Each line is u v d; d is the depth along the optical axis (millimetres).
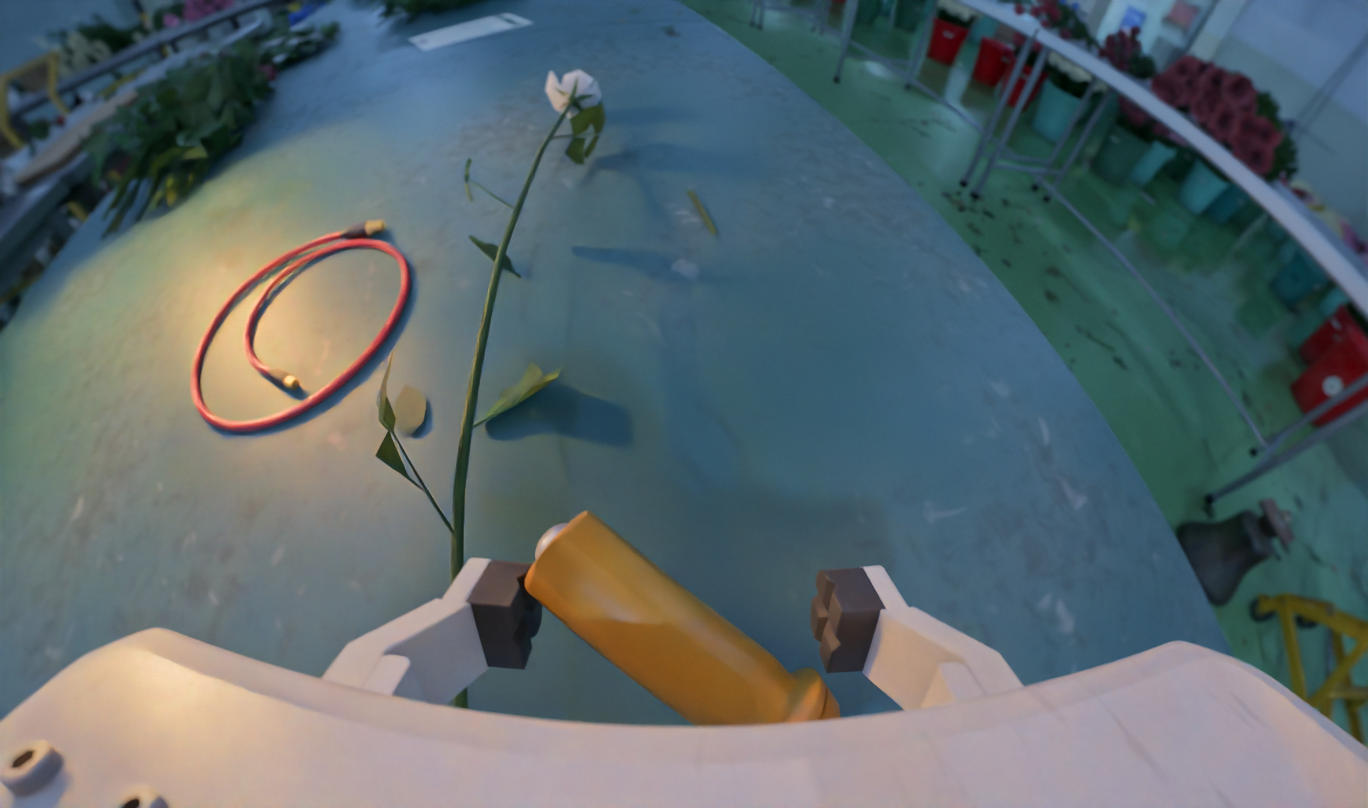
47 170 388
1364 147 3442
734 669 81
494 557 199
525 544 204
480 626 81
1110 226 2142
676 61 557
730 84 517
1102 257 1906
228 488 193
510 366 256
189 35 1526
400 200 340
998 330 314
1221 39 4735
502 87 482
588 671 178
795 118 473
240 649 152
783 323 292
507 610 80
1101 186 2487
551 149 392
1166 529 235
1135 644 194
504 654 84
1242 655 871
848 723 51
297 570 179
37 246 371
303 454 212
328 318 265
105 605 140
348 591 179
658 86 495
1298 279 2085
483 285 289
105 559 153
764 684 81
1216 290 2042
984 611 204
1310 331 2156
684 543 213
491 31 642
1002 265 1692
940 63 3519
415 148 392
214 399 221
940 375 283
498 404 241
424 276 291
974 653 70
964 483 242
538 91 474
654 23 682
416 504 207
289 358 244
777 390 264
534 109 444
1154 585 213
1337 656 742
